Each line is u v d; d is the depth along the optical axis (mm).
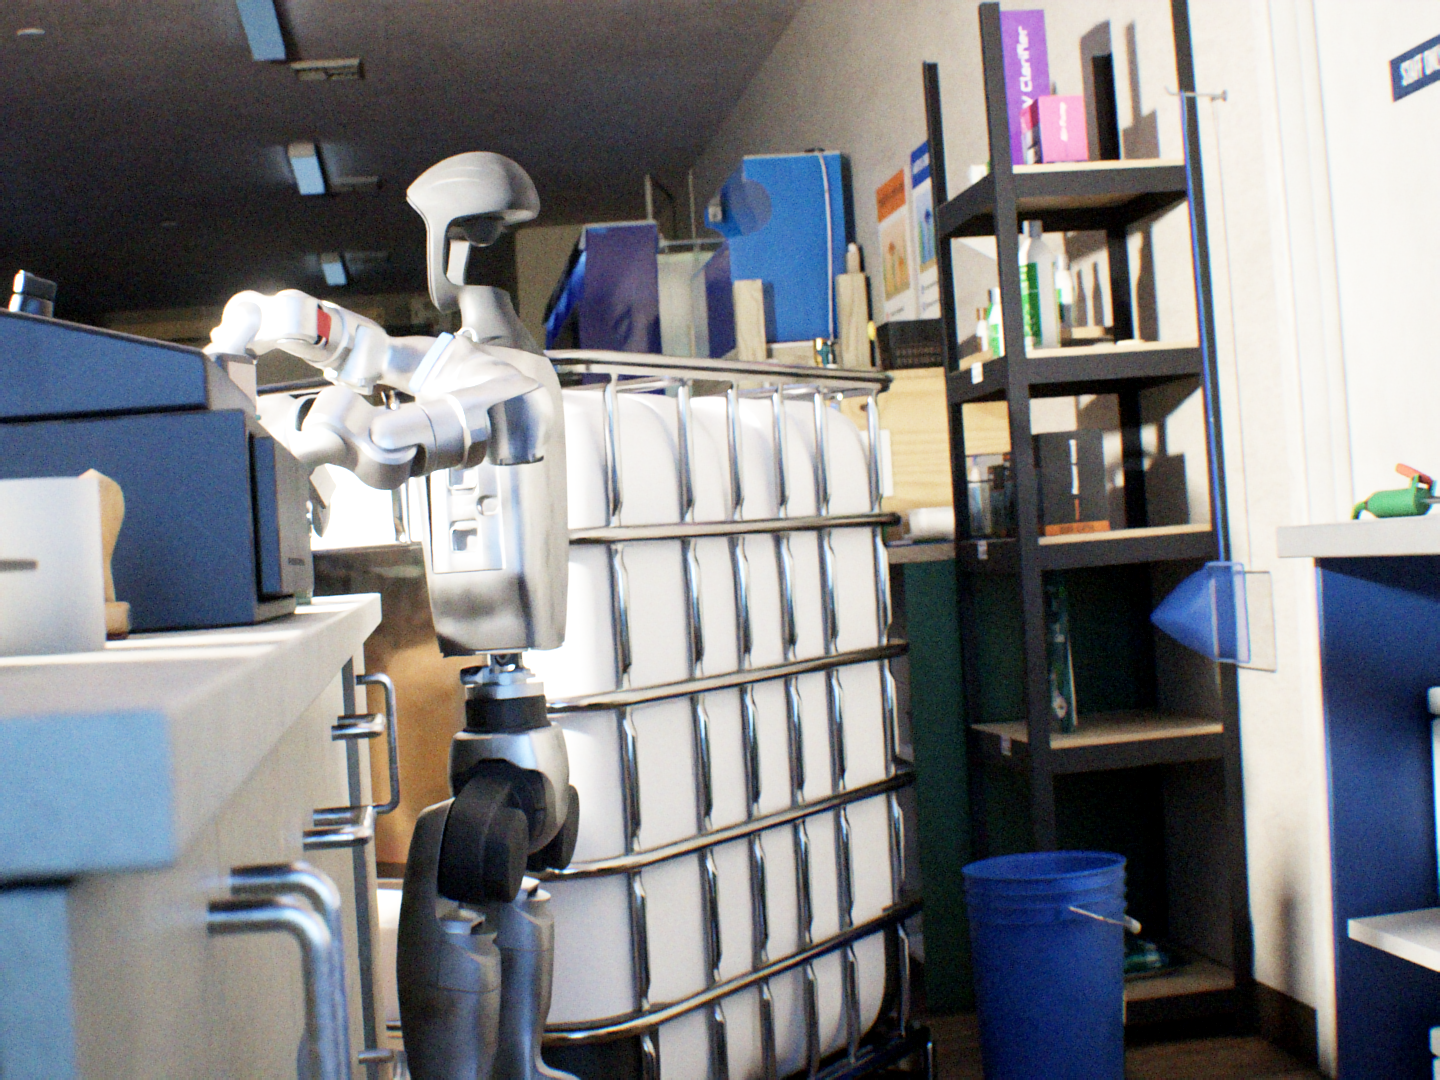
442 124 10616
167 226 12903
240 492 1286
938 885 4875
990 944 4057
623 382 3581
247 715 688
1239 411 4294
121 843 481
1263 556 4203
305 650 1041
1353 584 2521
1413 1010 2499
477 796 2350
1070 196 4760
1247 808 4340
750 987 3540
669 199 13383
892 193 7301
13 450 1279
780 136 9440
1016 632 4918
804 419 3994
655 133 11241
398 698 3329
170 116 9936
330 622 1342
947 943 4869
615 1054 3259
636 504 3412
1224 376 4368
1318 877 3949
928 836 4880
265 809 1070
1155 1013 4320
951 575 4915
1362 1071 2491
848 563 4022
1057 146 4468
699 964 3469
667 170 12360
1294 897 4101
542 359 2487
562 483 2506
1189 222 4411
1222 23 4255
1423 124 3571
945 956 4868
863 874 3984
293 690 930
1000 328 4781
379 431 2078
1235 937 4337
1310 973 4028
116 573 1279
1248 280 4207
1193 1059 4178
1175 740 4353
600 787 3284
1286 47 3999
